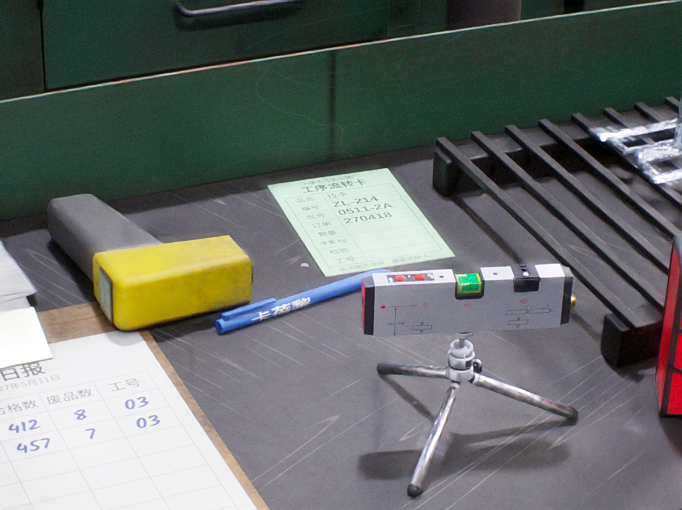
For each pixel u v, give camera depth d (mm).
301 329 1220
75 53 2629
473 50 1441
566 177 1347
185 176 1390
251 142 1399
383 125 1441
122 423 1111
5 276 1255
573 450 1104
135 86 1335
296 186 1399
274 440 1108
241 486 1061
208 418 1127
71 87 2667
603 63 1500
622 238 1340
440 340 1212
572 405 1147
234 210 1365
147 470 1069
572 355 1198
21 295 1234
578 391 1161
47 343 1188
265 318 1228
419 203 1381
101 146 1347
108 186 1366
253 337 1210
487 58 1450
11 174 1328
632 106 1534
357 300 1255
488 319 1077
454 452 1100
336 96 1410
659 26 1505
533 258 1311
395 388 1161
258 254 1308
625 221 1363
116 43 2649
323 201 1378
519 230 1347
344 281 1259
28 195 1342
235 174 1407
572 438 1115
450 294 1065
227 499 1048
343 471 1081
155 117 1354
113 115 1339
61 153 1336
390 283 1057
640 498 1061
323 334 1215
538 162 1413
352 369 1179
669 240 1338
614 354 1185
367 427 1122
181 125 1367
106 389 1144
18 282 1249
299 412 1135
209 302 1221
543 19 1454
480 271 1072
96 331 1205
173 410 1127
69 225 1271
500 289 1067
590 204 1316
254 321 1223
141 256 1215
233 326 1214
